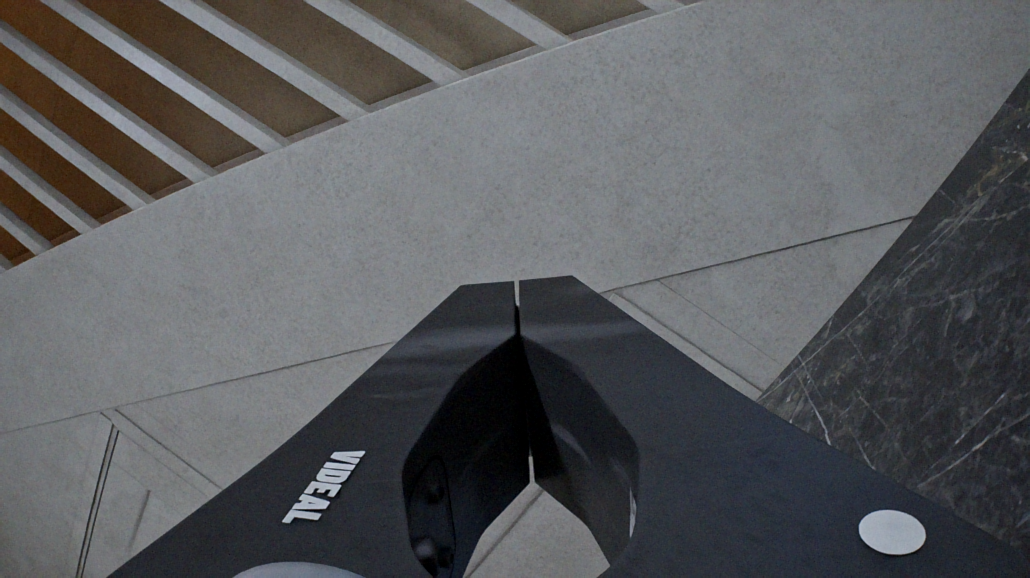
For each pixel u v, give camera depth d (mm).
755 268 1001
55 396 1442
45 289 1333
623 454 82
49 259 1301
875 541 58
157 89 2240
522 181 1030
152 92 2248
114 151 2368
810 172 932
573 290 116
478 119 1011
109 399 1396
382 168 1071
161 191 2354
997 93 830
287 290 1188
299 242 1150
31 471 1579
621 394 86
